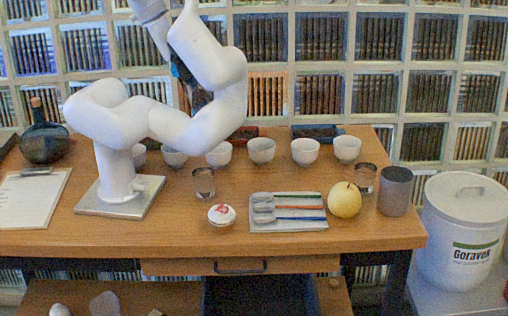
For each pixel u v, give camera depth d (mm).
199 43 1002
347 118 1731
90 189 1328
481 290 1557
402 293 1250
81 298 1826
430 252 1564
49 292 1852
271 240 1136
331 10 1548
